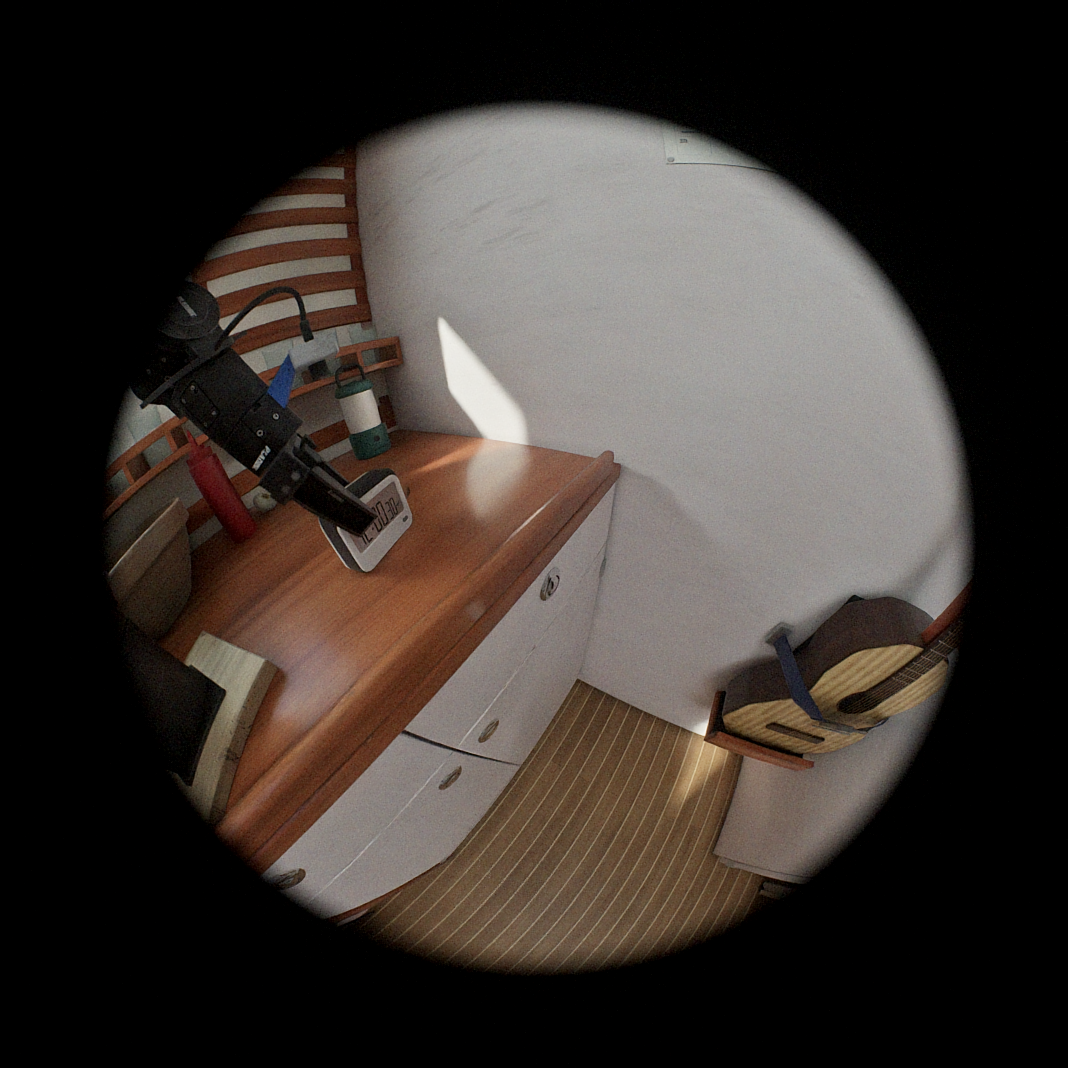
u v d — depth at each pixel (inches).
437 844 11.81
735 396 9.20
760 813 14.08
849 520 8.02
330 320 14.88
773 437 9.05
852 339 4.23
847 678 7.71
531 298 11.34
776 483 10.04
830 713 9.25
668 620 20.20
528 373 14.64
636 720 32.84
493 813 23.62
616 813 22.72
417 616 7.25
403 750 5.83
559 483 13.05
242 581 8.37
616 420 13.55
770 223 3.36
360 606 7.52
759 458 10.02
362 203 9.22
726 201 3.67
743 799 18.41
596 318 10.53
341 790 3.68
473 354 15.72
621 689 33.17
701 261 6.26
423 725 6.41
